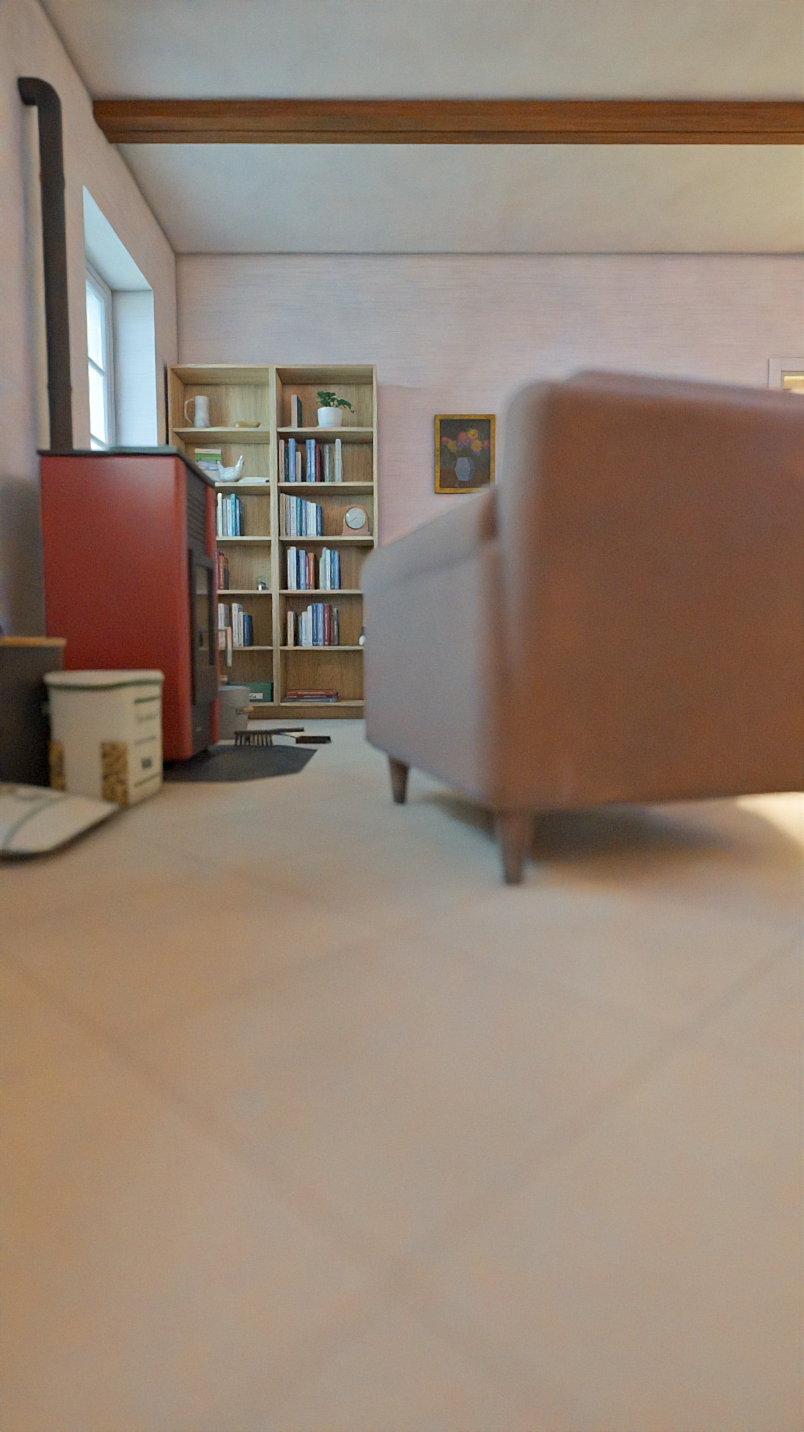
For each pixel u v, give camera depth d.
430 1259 0.463
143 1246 0.474
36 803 1.503
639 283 4.410
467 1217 0.498
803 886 1.200
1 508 2.411
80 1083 0.655
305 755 2.745
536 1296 0.436
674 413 1.078
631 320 4.425
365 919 1.058
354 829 1.601
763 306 4.425
